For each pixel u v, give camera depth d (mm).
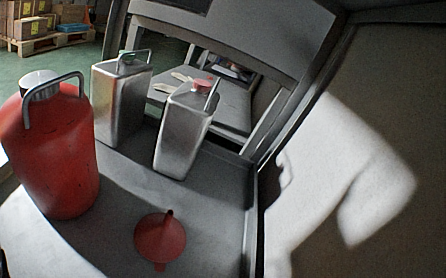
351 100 288
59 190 202
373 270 110
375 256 119
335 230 207
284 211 370
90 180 273
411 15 110
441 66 85
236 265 328
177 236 302
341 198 228
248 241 370
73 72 179
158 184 428
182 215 386
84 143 222
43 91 155
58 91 193
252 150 717
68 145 186
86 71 1017
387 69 198
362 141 229
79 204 258
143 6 472
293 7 403
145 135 551
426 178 96
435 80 97
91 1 1800
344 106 307
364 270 122
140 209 354
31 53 874
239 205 476
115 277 220
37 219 211
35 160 149
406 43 149
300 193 345
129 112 443
